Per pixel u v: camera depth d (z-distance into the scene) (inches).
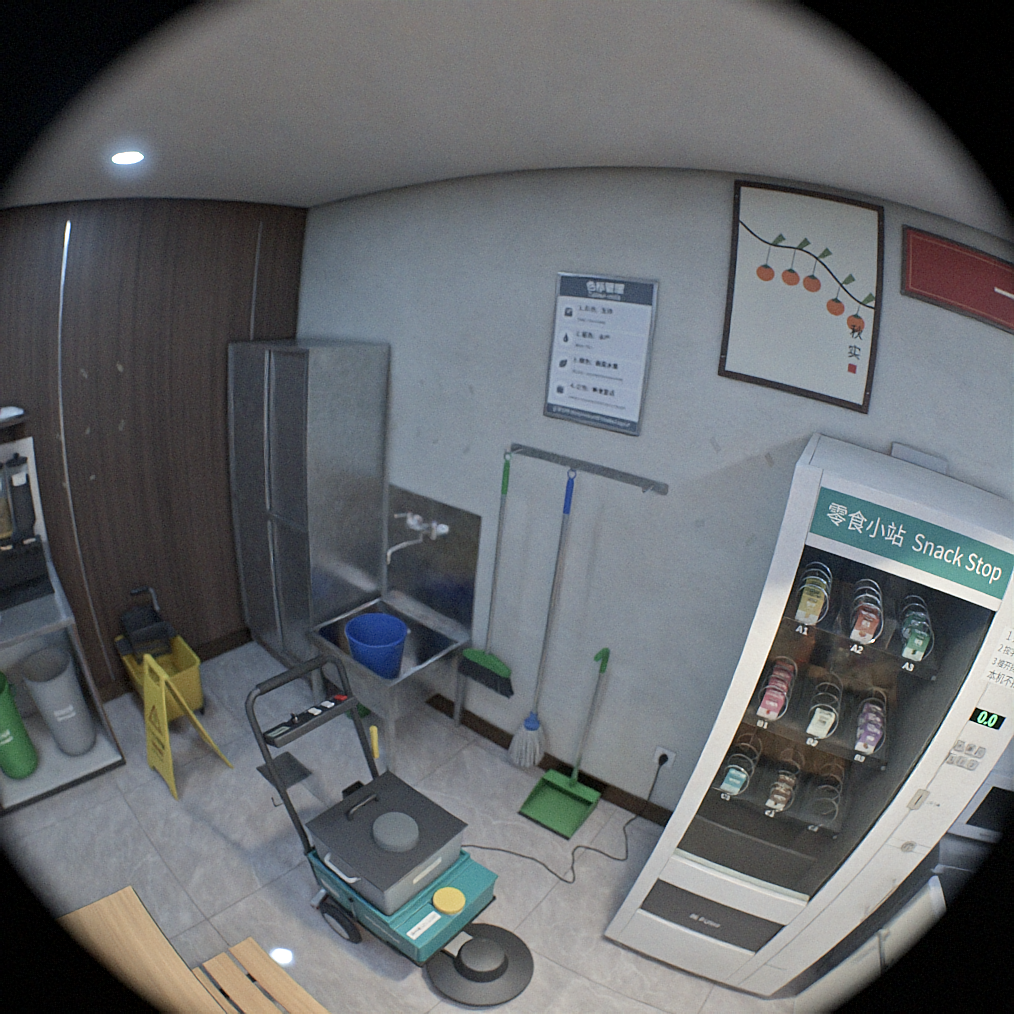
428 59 33.41
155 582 96.47
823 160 38.90
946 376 43.44
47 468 70.60
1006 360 37.28
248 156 58.15
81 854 52.79
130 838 60.58
